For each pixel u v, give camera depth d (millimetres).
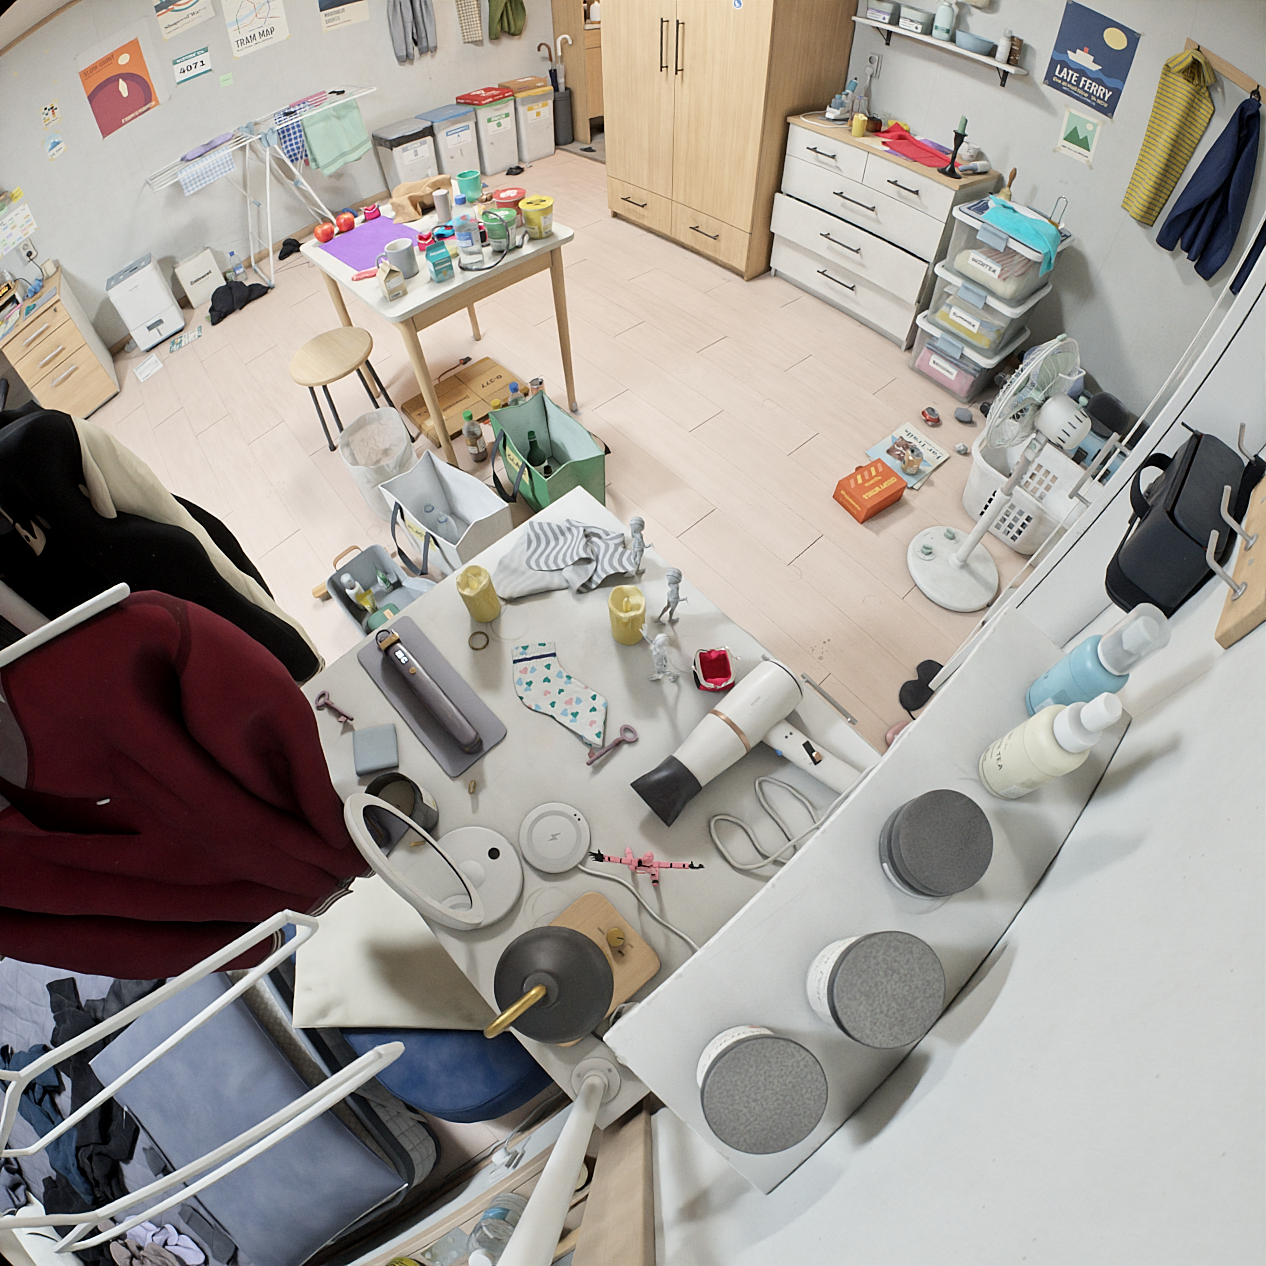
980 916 359
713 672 893
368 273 1497
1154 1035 155
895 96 1904
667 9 1759
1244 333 412
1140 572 484
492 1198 698
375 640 918
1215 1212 61
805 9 1565
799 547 1916
